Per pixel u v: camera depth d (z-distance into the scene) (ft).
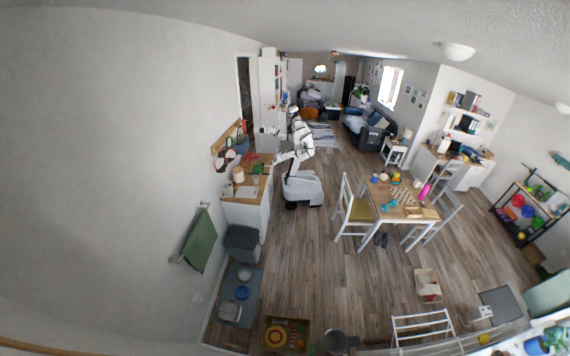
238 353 3.647
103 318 1.389
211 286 4.892
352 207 6.189
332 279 5.577
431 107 7.774
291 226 7.566
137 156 2.191
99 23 1.101
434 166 8.020
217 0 1.806
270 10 2.524
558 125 3.062
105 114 1.554
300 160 6.983
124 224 1.983
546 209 3.402
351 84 21.299
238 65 18.123
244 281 5.507
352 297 4.975
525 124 5.009
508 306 3.052
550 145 3.615
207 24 3.117
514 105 5.566
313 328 4.304
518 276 3.719
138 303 2.053
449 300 4.117
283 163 11.532
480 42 1.633
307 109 17.362
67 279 1.069
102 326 1.339
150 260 2.469
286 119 13.965
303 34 5.406
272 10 2.526
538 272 3.345
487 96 6.173
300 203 8.660
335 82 20.912
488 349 1.275
